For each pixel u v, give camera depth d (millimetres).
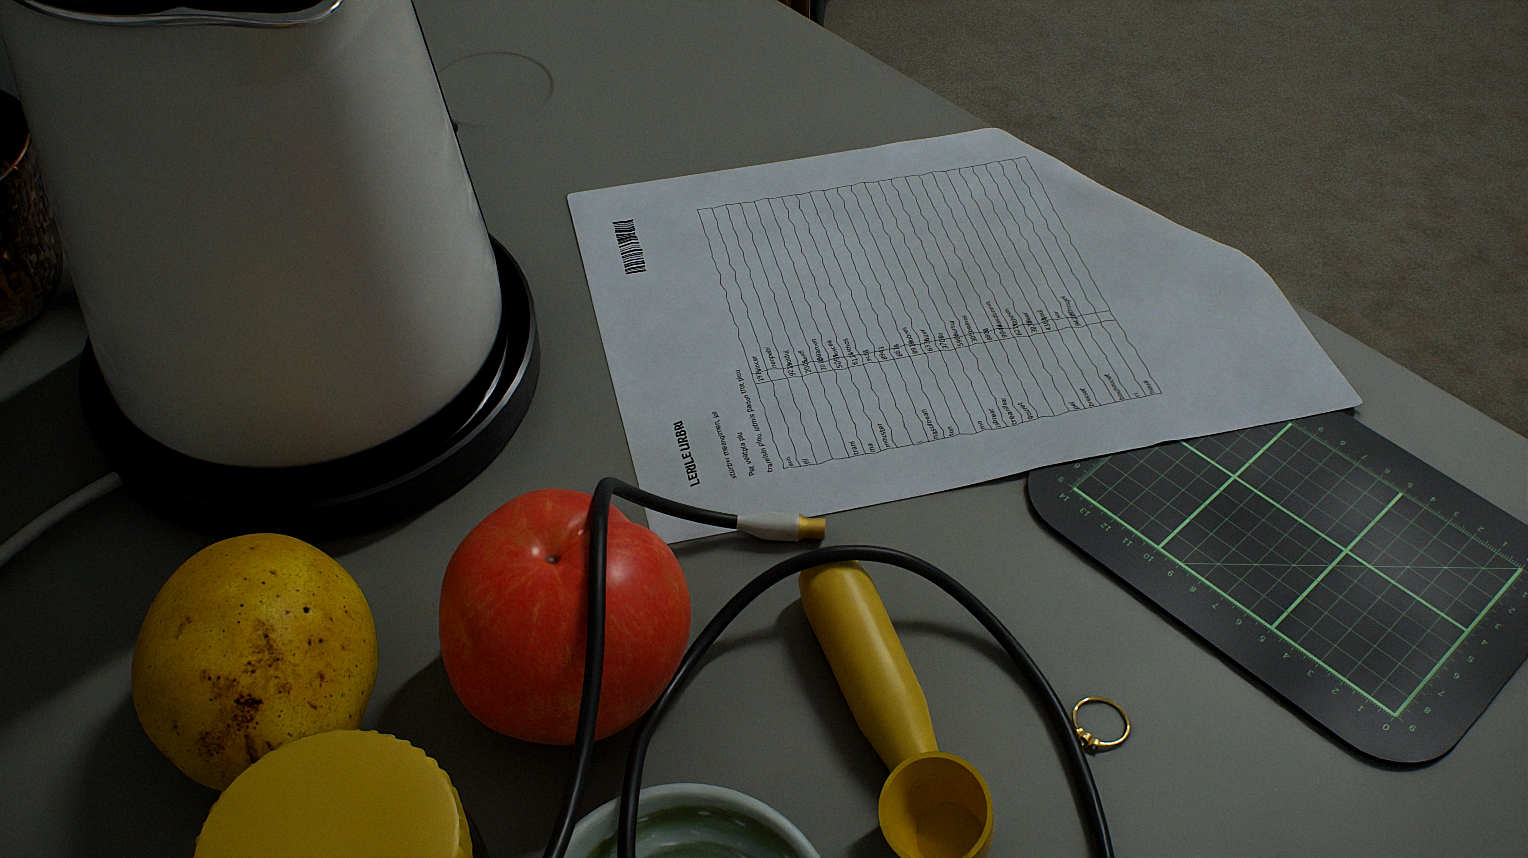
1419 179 2119
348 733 390
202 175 466
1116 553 566
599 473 594
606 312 652
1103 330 646
